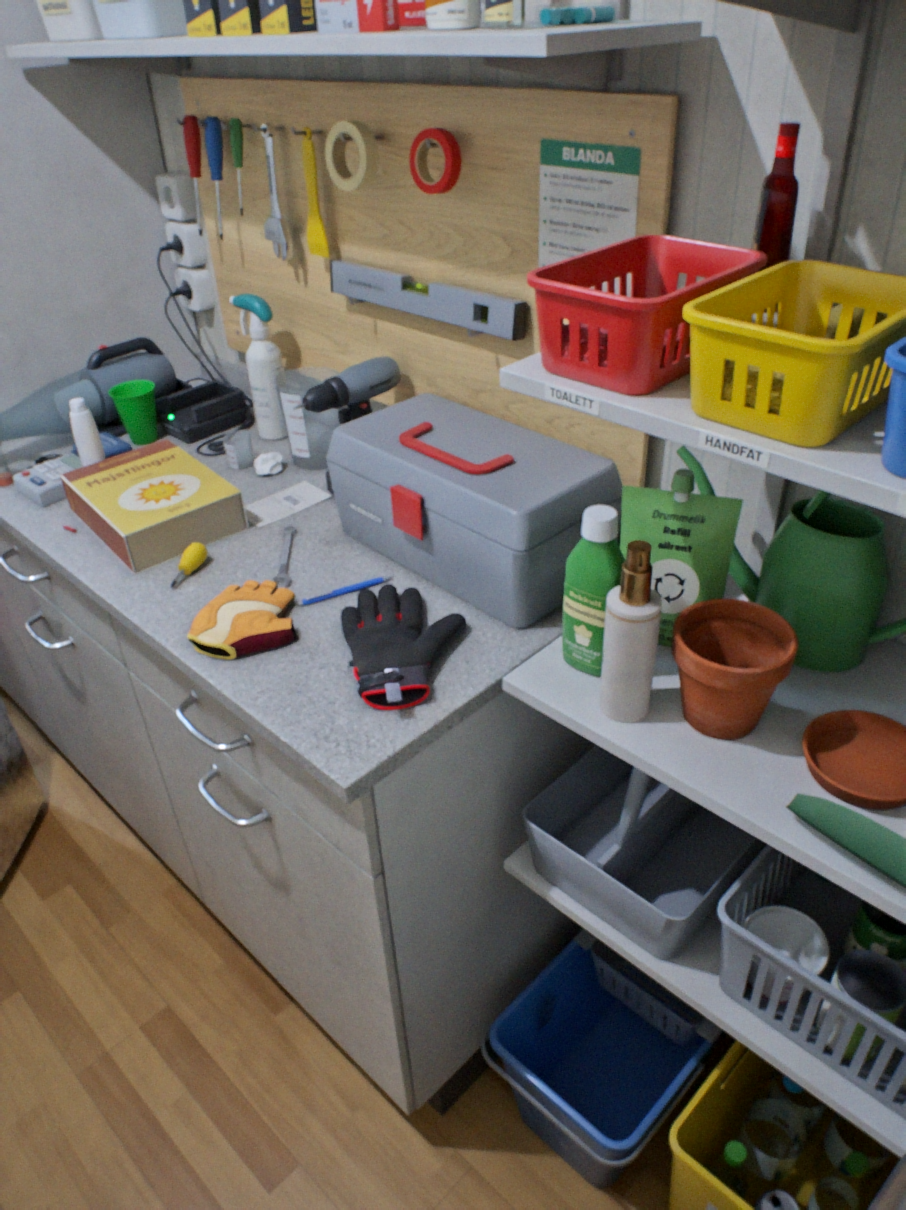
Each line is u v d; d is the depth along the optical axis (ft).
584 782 4.092
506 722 3.739
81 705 5.795
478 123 3.704
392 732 3.305
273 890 4.533
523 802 4.147
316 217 4.550
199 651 3.745
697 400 2.294
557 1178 4.688
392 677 3.387
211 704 3.922
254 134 4.769
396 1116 4.994
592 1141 4.186
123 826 6.852
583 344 2.495
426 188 3.841
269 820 4.040
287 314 5.298
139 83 5.362
